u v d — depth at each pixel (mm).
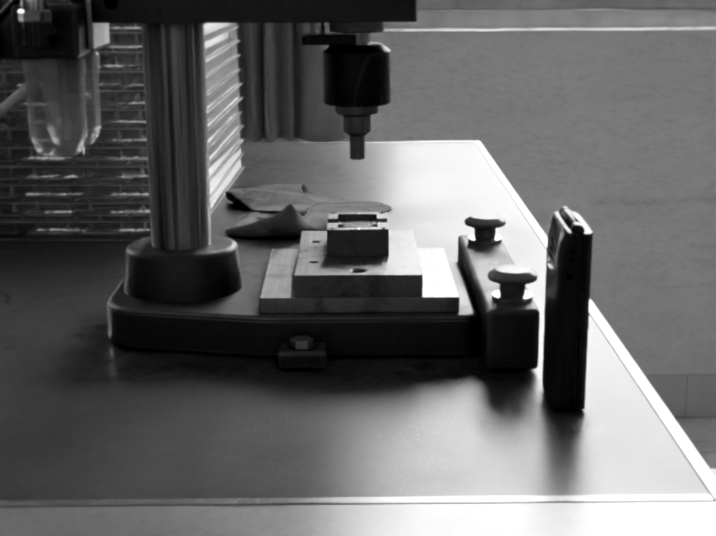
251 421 684
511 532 549
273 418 688
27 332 848
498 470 617
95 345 819
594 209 2667
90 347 815
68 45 761
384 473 615
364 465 624
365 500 582
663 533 547
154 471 619
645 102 2612
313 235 895
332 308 788
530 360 757
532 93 2606
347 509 573
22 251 1081
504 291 766
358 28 794
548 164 2643
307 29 2503
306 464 626
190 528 555
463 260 904
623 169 2646
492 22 2659
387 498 584
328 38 801
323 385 741
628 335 2736
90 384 745
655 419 683
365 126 820
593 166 2644
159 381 749
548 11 2654
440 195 1320
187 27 794
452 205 1267
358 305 787
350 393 727
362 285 786
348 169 1483
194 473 616
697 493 590
